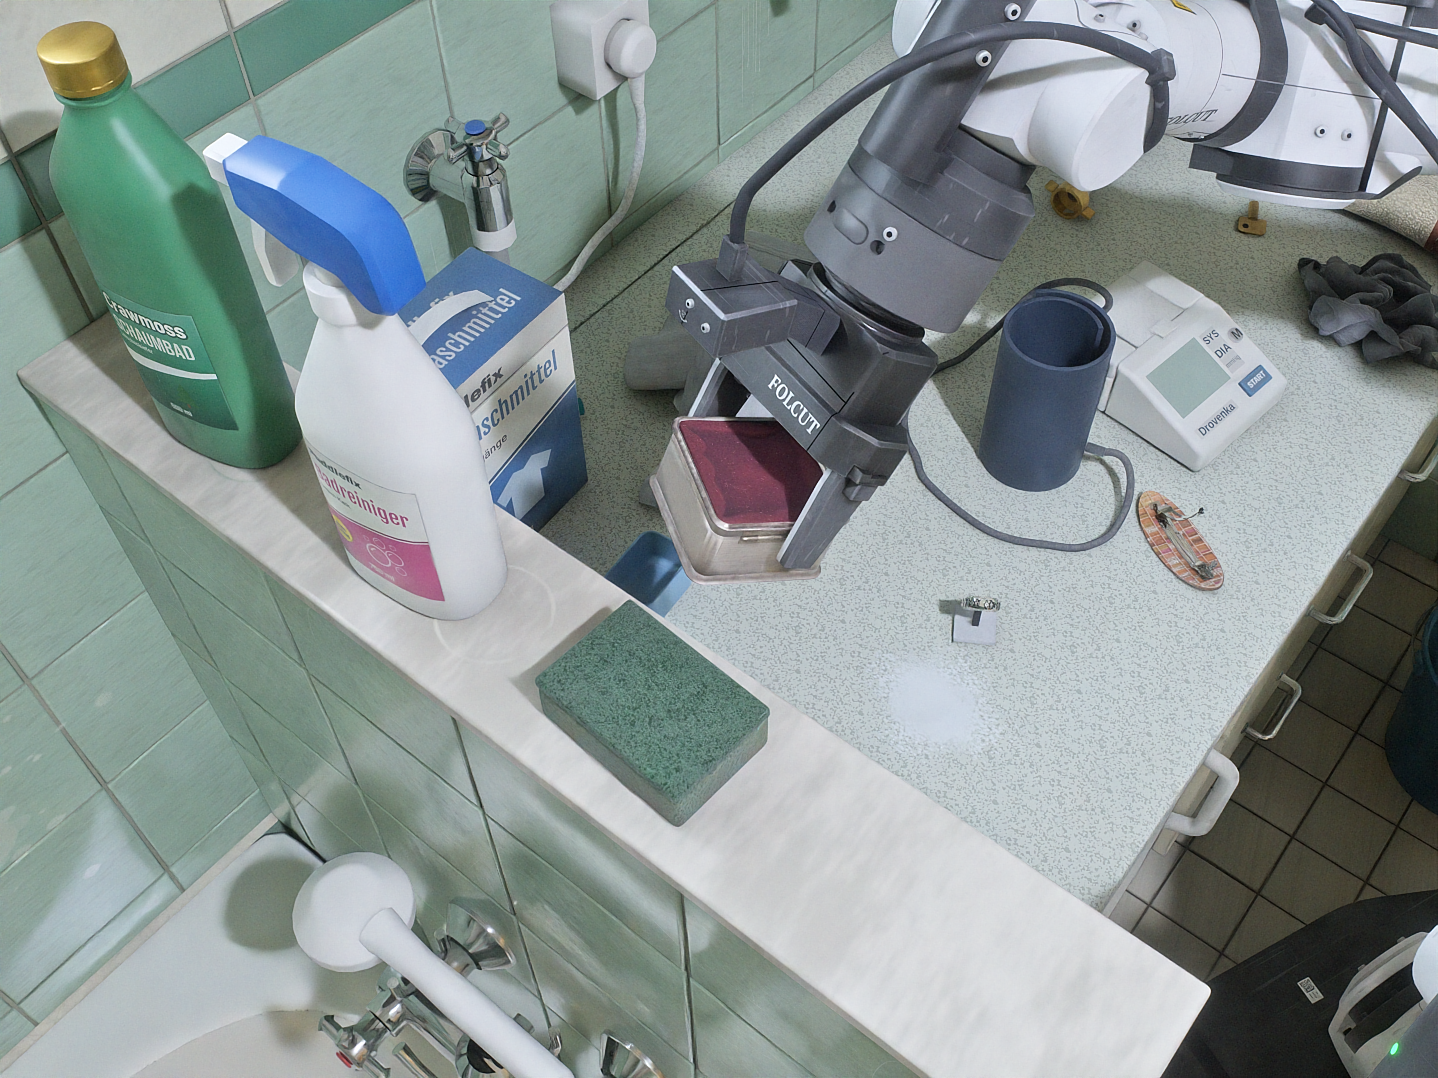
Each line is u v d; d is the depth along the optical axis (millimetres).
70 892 1141
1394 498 1902
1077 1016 608
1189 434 1102
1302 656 2080
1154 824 936
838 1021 640
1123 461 1091
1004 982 618
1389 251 1281
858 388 667
